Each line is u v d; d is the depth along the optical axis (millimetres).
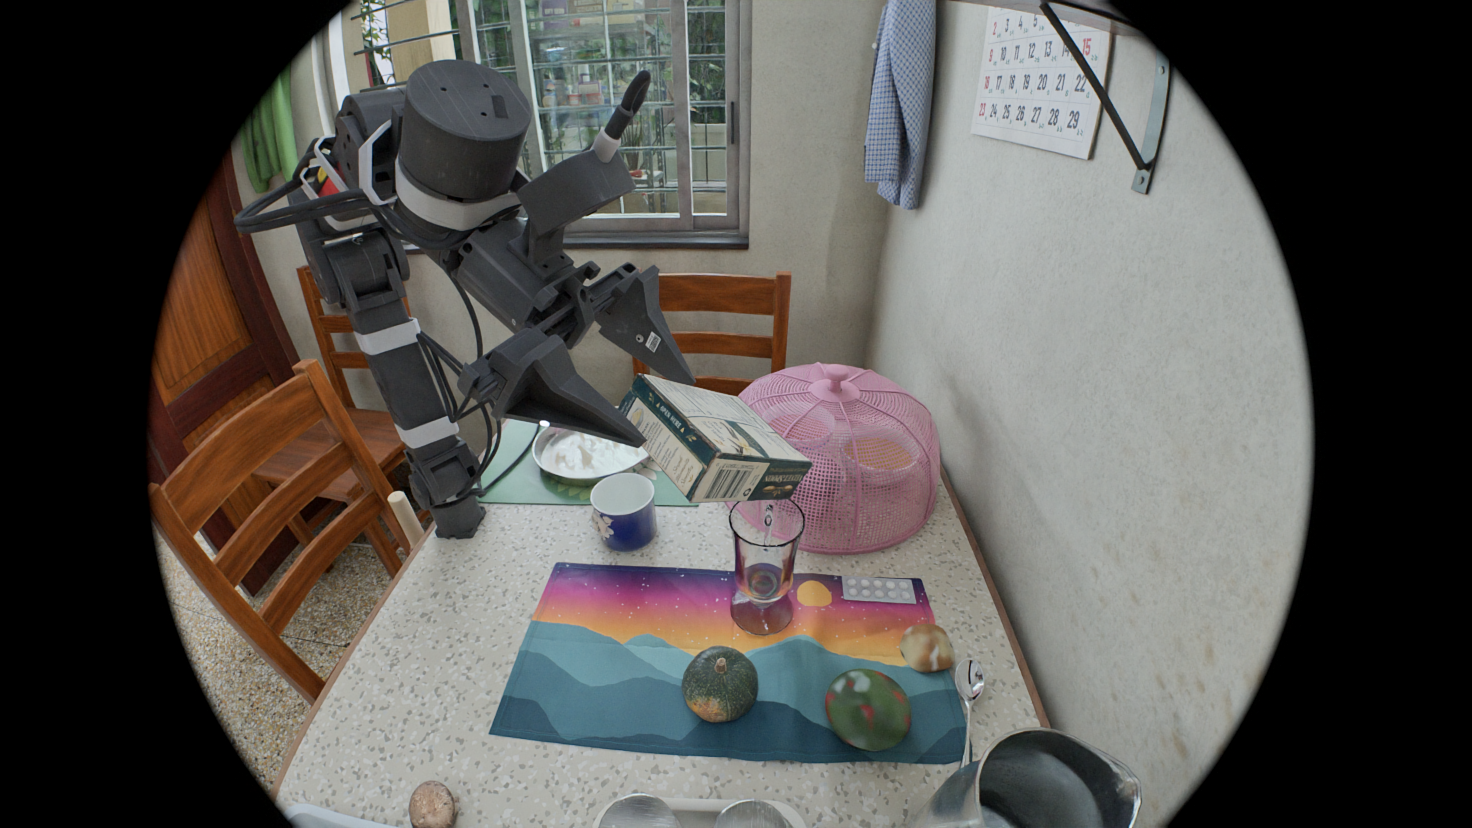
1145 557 376
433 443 575
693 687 457
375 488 940
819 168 1200
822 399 673
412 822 366
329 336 1459
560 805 407
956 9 741
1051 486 523
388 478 1774
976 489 714
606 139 231
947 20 785
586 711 478
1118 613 403
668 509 716
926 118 877
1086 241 461
